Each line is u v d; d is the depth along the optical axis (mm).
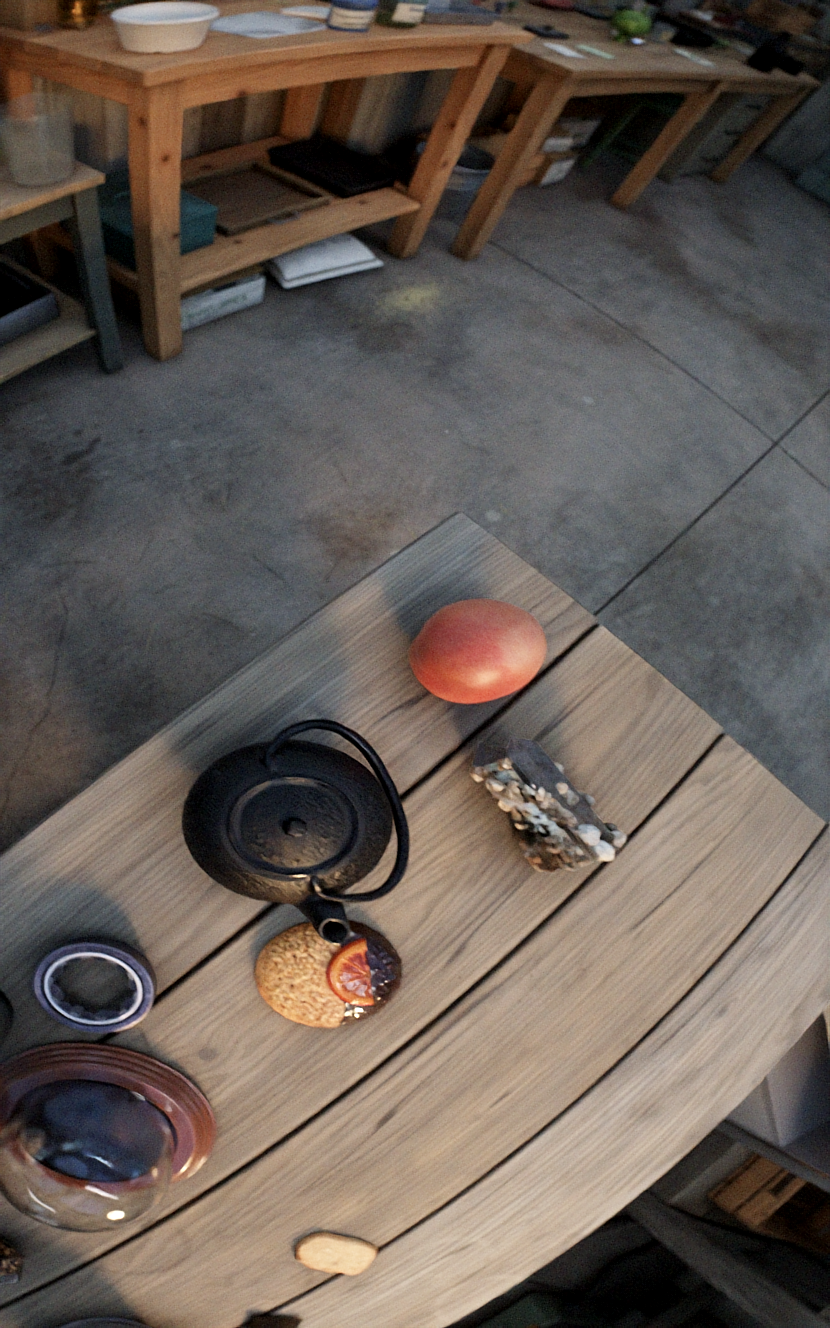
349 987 377
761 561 1621
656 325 1779
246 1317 299
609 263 1823
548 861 407
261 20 672
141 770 403
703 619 1529
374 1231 347
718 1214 973
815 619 1619
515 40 846
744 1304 594
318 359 1478
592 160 1926
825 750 1529
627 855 459
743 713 1494
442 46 825
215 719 421
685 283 1886
